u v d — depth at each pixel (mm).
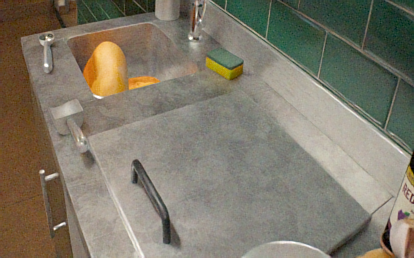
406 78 664
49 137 773
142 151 724
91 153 730
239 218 619
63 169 687
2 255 1607
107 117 826
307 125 879
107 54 941
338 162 783
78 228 617
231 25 1105
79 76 948
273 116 893
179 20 1293
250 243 581
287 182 696
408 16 637
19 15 3647
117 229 598
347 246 612
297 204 654
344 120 799
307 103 890
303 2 861
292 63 922
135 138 751
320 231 611
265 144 778
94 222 603
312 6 839
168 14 1270
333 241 596
